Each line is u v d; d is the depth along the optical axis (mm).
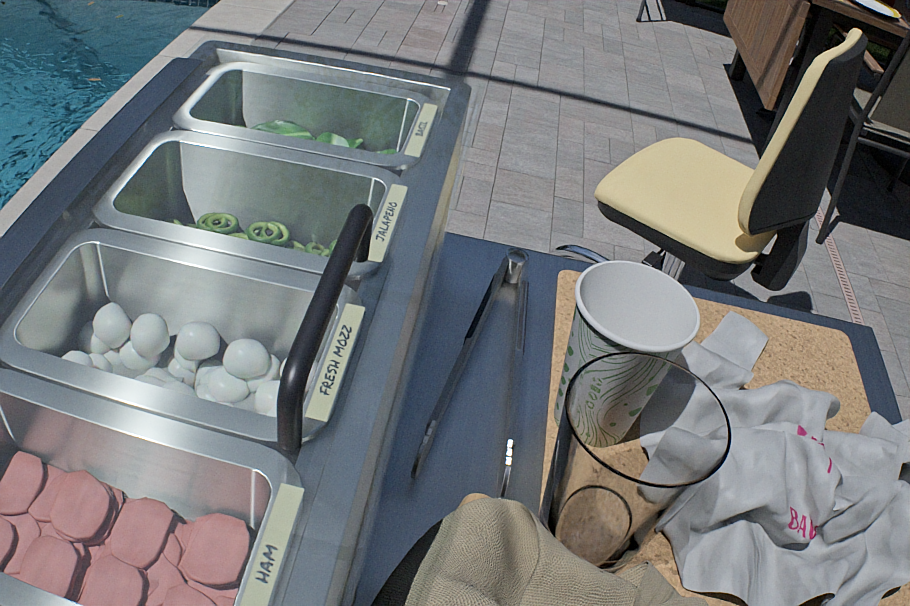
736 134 3059
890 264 2516
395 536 446
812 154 1411
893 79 2159
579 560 403
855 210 2770
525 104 2910
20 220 369
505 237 2242
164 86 495
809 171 1442
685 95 3262
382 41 3164
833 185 2892
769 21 2751
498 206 2356
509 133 2713
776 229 1524
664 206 1620
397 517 456
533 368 572
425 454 480
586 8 3922
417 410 524
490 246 675
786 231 1598
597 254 2015
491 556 401
